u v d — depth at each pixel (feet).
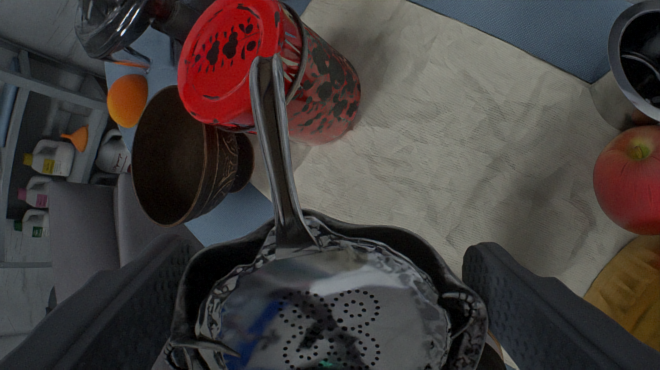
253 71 0.266
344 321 0.301
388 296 0.302
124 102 1.082
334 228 0.278
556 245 0.730
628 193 0.539
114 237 2.892
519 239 0.753
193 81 0.578
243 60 0.556
